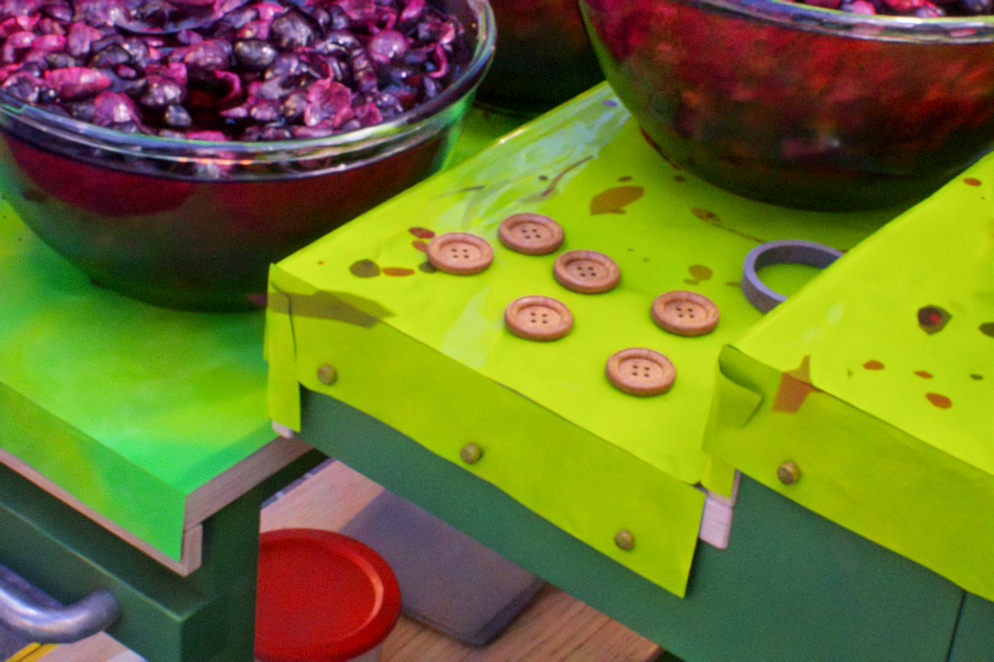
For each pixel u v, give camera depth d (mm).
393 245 1040
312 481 1703
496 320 998
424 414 991
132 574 1108
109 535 1130
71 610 1100
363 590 1508
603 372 971
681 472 921
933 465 834
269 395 1049
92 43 1139
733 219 1086
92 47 1138
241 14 1179
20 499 1146
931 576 858
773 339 880
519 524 988
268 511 1670
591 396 957
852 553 878
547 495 961
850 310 901
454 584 1602
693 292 1020
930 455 833
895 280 922
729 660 941
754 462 884
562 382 963
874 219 1098
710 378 976
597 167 1113
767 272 1050
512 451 967
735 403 875
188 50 1149
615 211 1081
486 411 969
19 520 1137
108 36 1143
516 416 959
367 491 1699
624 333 998
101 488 1073
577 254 1039
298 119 1108
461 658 1560
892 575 870
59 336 1130
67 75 1105
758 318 1018
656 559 936
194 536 1057
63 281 1170
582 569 974
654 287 1031
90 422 1076
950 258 940
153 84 1117
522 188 1091
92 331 1136
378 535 1641
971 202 980
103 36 1144
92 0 1173
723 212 1091
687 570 928
